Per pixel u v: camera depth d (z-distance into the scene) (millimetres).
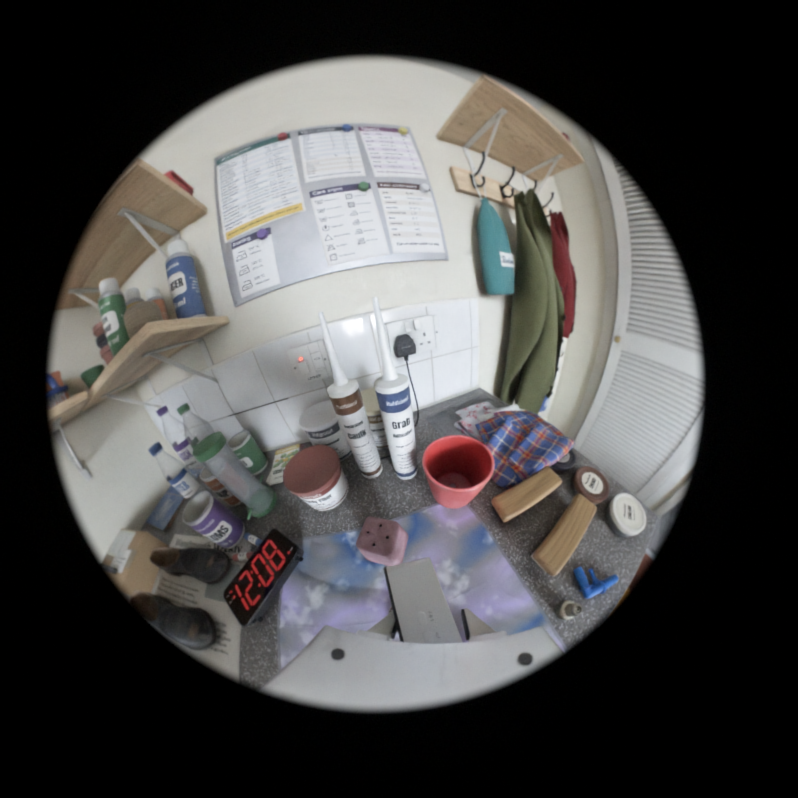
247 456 336
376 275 343
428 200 271
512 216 310
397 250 319
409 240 313
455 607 86
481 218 274
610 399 376
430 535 189
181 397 320
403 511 238
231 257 240
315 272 307
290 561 150
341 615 96
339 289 339
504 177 238
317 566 163
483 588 96
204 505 186
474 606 80
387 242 308
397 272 348
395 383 212
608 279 258
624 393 299
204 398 344
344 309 360
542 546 95
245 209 199
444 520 204
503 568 109
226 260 239
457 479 260
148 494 194
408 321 356
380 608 104
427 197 267
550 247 243
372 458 293
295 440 459
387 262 328
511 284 336
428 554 163
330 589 130
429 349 399
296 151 155
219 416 374
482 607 75
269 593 101
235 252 238
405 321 360
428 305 389
